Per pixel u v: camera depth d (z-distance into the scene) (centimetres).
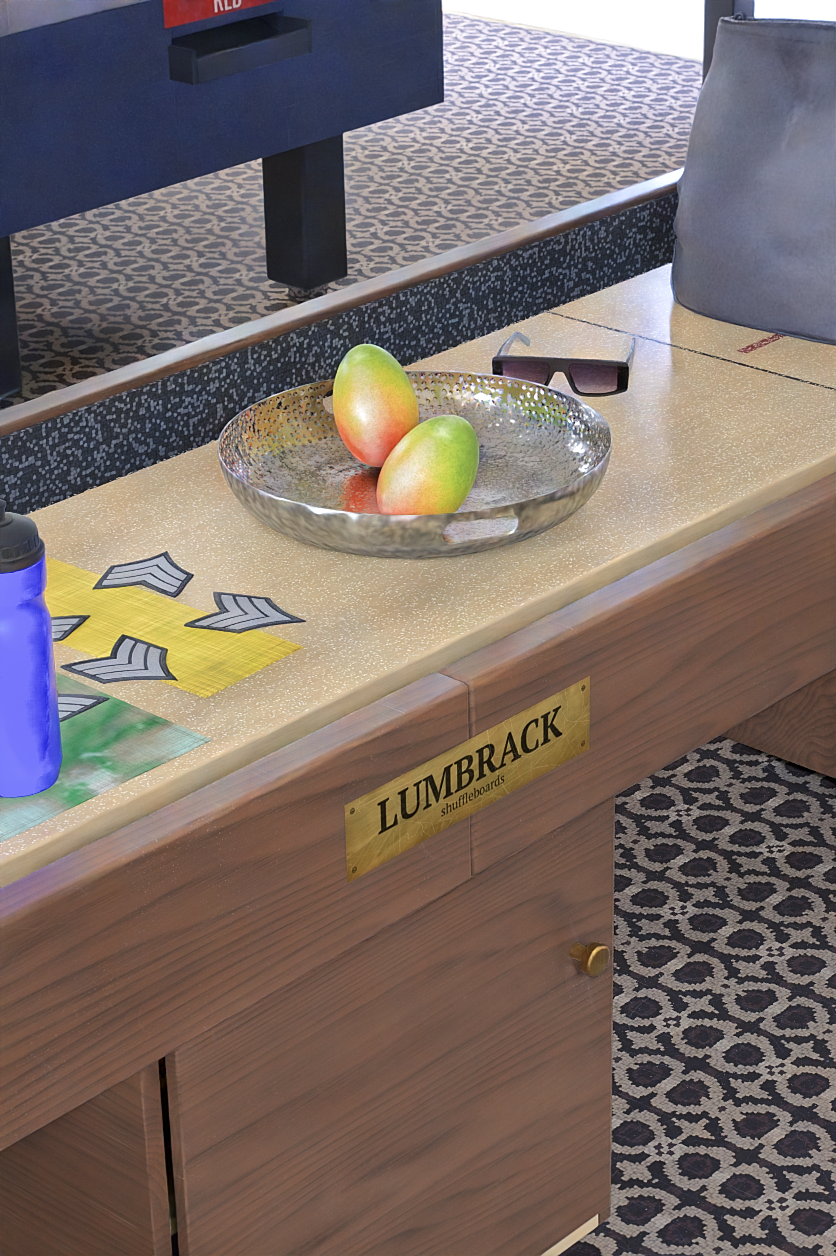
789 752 372.7
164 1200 232.7
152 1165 230.3
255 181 636.8
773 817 368.2
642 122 675.1
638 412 296.9
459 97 699.4
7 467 284.3
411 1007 247.6
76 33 468.5
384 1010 244.8
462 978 252.1
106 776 226.0
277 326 309.0
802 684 267.3
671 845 362.1
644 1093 312.6
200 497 278.4
